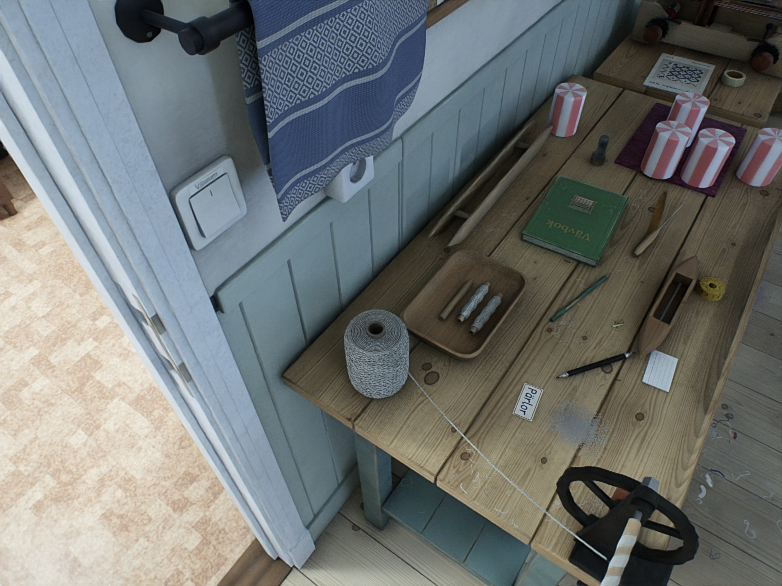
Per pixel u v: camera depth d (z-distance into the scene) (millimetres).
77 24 393
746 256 1023
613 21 1640
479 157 1207
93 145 438
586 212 1083
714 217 1095
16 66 382
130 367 1766
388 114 608
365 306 959
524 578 1013
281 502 1099
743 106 1400
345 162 617
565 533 705
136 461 1556
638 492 543
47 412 1663
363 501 1332
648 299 959
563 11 1220
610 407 822
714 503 1451
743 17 1607
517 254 1036
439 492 1304
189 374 694
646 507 534
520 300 962
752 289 969
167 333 628
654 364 868
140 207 502
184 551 1395
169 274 569
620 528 600
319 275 856
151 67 468
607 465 763
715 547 1379
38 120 413
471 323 923
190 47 402
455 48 900
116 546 1405
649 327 885
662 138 1107
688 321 925
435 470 763
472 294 965
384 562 1371
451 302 939
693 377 854
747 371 1716
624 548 515
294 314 844
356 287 982
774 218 1090
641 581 655
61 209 503
